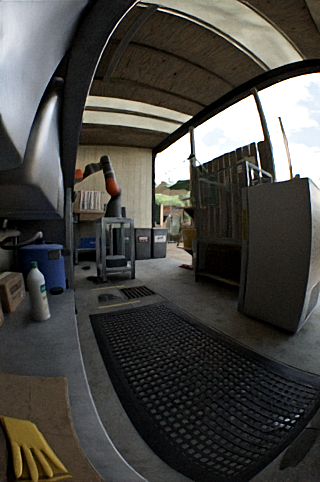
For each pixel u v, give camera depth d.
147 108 2.295
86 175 1.920
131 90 1.776
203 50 1.073
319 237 0.734
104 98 1.866
